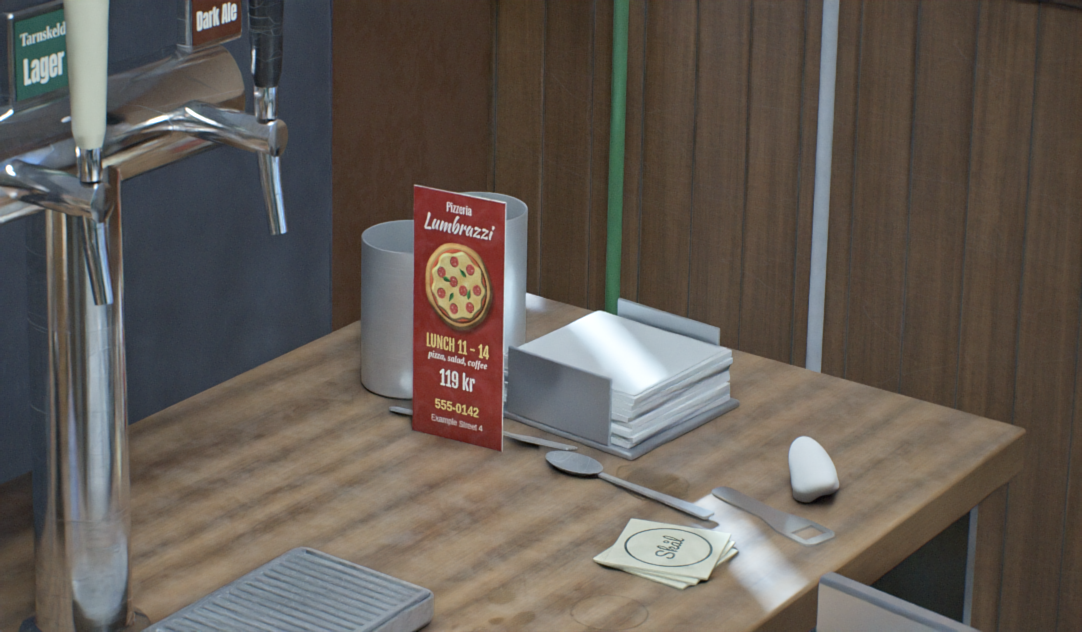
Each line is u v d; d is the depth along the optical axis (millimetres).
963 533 2801
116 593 2271
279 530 2507
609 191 4441
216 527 2510
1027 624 4253
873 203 4255
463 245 2651
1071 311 4100
